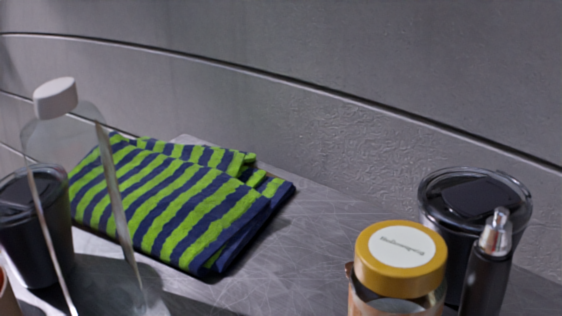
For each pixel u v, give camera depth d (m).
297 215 0.575
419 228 0.421
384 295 0.398
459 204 0.444
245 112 0.650
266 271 0.515
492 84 0.476
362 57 0.527
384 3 0.479
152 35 0.651
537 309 0.503
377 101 0.549
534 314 0.498
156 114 0.738
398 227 0.420
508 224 0.381
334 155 0.620
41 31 0.774
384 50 0.510
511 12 0.426
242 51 0.596
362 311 0.415
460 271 0.457
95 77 0.764
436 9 0.458
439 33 0.471
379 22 0.494
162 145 0.605
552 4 0.403
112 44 0.702
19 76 0.893
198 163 0.589
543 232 0.538
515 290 0.518
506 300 0.508
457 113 0.512
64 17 0.720
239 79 0.624
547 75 0.444
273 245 0.540
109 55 0.717
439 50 0.482
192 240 0.507
